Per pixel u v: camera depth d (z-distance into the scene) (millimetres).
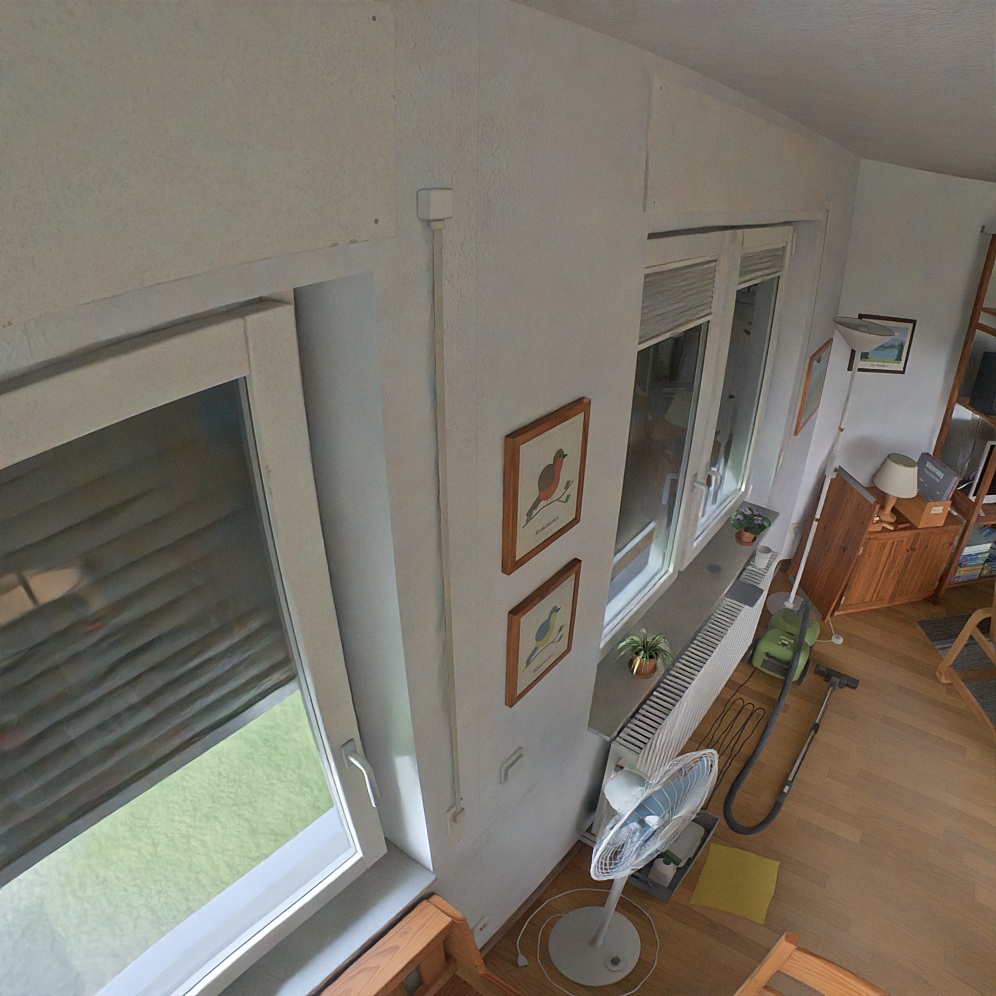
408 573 869
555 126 789
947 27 592
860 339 2615
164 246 448
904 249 2906
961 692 2684
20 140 333
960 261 2964
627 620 2014
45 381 487
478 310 802
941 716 2714
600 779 2127
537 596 1171
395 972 1071
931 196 2760
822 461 3541
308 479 796
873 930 1831
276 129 483
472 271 768
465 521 937
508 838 1590
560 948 1861
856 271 2954
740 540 2568
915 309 3095
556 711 1511
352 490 831
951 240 2896
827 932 1844
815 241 2232
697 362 1819
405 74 572
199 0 383
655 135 988
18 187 341
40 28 322
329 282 697
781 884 2043
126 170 396
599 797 2039
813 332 2614
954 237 2888
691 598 2274
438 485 858
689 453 2013
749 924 1910
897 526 3153
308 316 746
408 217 655
